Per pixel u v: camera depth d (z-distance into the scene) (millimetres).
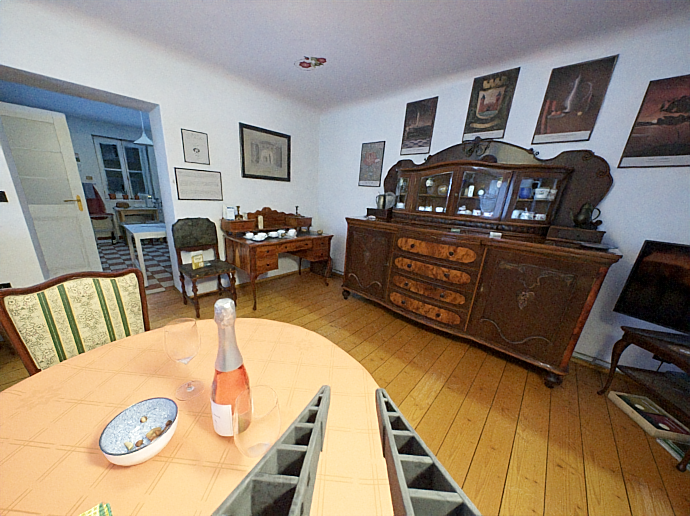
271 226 3198
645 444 1387
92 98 2147
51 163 2692
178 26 1811
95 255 3124
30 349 939
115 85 1981
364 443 539
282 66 2310
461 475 1177
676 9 1405
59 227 2846
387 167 2974
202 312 2555
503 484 1150
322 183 3779
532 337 1748
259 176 3060
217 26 1787
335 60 2150
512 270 1768
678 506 1102
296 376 723
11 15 1570
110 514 392
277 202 3377
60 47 1739
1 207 1723
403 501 67
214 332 918
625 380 1891
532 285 1702
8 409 568
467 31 1689
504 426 1449
